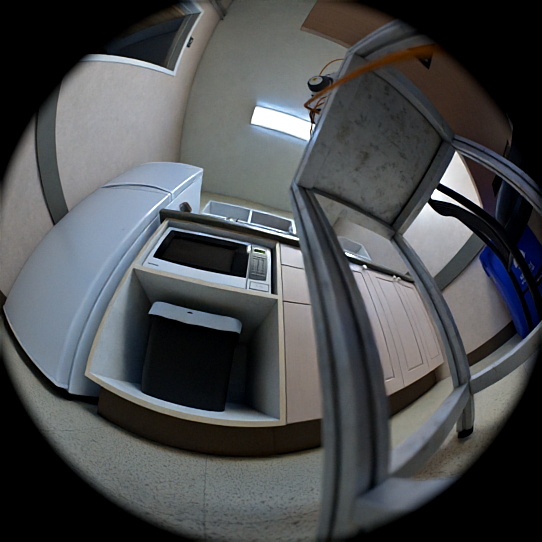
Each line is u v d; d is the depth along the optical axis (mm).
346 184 345
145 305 584
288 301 580
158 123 946
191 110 1254
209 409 351
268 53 702
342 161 303
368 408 76
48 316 144
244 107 1320
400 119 186
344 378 90
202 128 1481
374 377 88
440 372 563
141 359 528
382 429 58
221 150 1751
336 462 53
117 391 206
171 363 401
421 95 94
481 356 282
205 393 381
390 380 443
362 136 248
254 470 179
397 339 601
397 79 92
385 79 114
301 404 347
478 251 463
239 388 781
